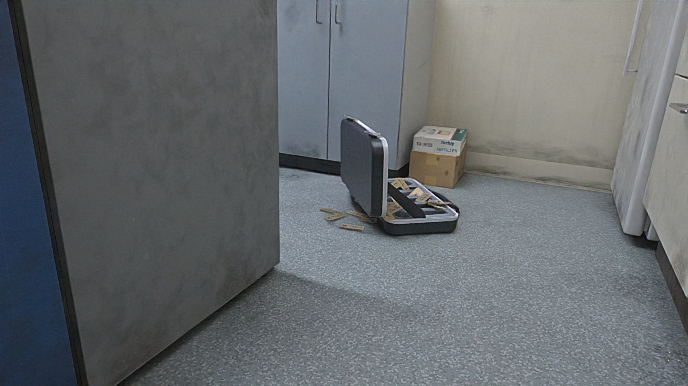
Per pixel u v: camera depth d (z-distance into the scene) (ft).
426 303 3.538
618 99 6.011
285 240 4.531
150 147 2.423
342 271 3.974
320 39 6.097
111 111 2.177
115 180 2.260
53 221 2.051
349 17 5.853
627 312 3.517
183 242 2.769
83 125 2.060
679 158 3.415
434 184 6.359
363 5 5.736
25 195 1.798
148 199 2.469
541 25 6.143
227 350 2.934
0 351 1.810
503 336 3.175
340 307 3.445
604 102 6.085
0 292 1.773
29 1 1.773
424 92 6.822
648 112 4.441
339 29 5.951
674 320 3.436
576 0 5.903
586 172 6.407
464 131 6.721
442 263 4.182
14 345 1.856
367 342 3.061
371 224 4.996
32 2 1.783
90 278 2.223
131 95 2.263
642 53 5.453
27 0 1.766
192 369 2.758
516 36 6.303
